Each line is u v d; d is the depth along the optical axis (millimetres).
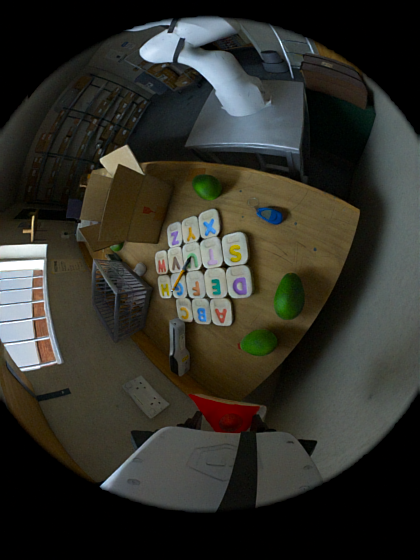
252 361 373
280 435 50
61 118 877
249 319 378
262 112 290
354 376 157
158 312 567
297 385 387
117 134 2121
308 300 299
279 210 326
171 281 490
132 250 648
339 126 397
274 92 249
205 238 427
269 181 332
